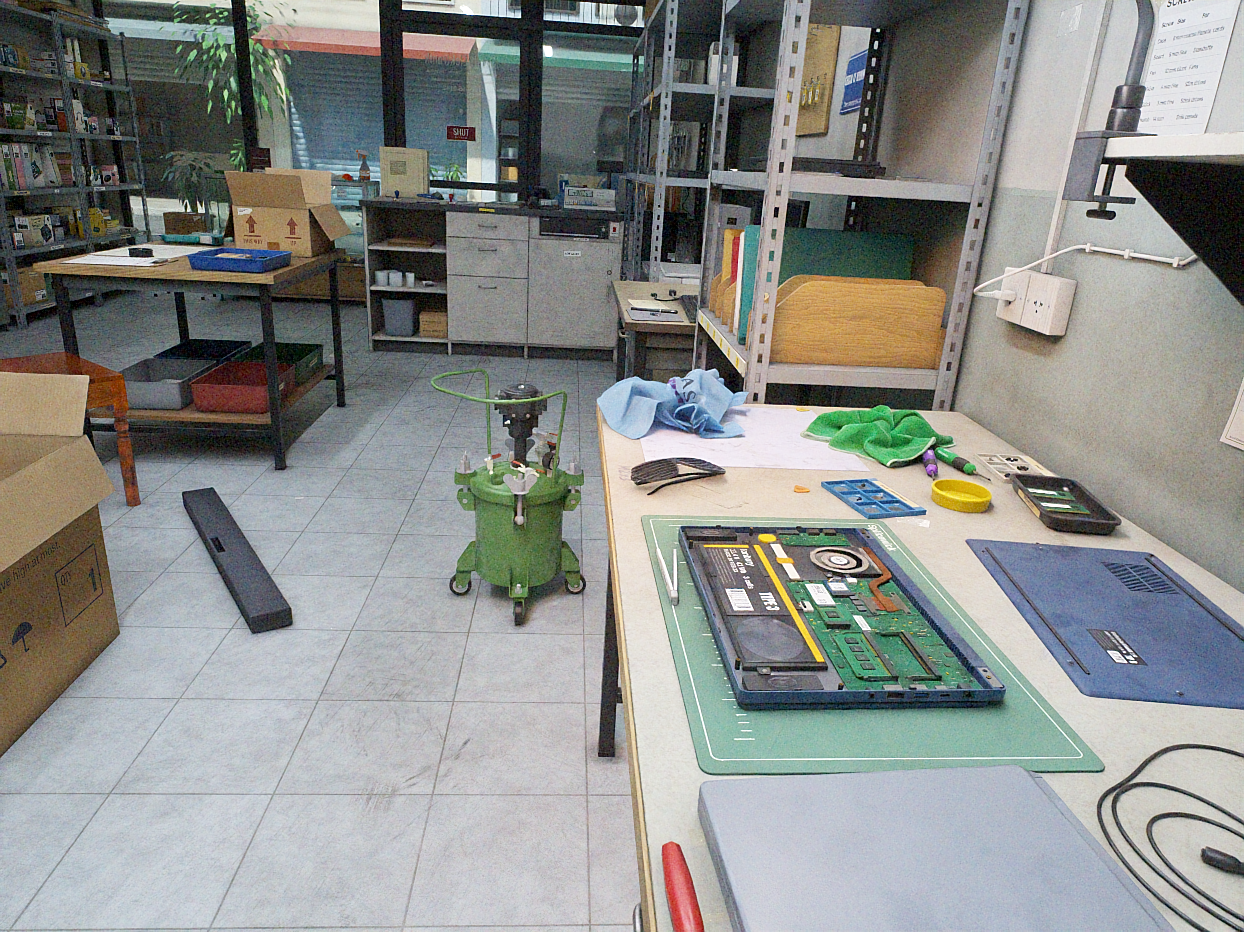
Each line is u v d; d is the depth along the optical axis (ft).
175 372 11.432
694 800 1.878
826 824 1.716
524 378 15.675
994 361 4.942
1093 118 4.075
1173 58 3.533
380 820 5.095
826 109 8.265
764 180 5.036
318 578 7.920
